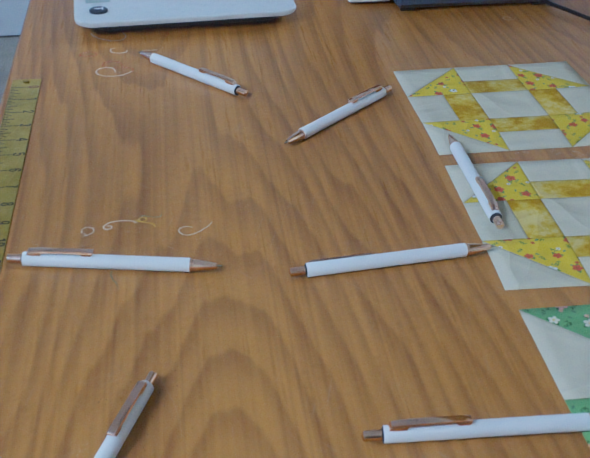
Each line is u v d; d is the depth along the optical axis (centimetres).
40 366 57.2
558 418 52.4
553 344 59.0
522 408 54.4
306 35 100.2
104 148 79.6
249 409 54.2
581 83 90.4
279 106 86.3
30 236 68.7
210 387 55.7
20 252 67.0
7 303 62.3
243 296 63.0
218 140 80.9
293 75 91.9
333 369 57.1
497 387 55.9
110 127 82.7
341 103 86.9
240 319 61.0
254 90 89.1
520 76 91.7
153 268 64.8
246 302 62.4
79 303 62.3
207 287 63.8
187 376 56.5
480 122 83.7
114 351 58.4
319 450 51.7
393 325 60.5
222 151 79.3
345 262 64.7
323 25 102.5
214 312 61.5
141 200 72.8
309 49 97.1
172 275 64.9
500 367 57.3
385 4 107.8
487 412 54.2
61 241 68.2
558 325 60.5
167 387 55.7
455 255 66.2
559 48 97.5
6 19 336.4
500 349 58.7
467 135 81.7
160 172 76.4
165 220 70.5
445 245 66.3
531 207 72.2
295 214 71.3
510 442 52.3
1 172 76.0
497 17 104.5
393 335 59.7
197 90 89.0
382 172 76.6
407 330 60.1
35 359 57.7
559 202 72.8
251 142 80.6
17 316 61.1
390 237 68.8
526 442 52.3
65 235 68.8
